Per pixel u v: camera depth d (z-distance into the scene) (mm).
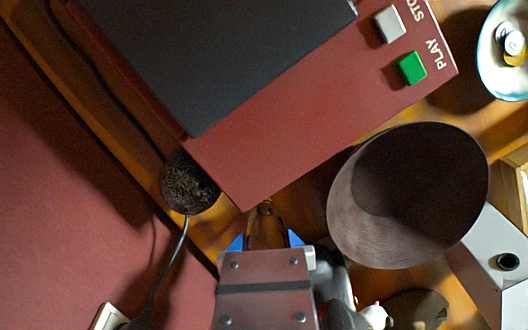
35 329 187
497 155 334
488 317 311
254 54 199
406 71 208
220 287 203
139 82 216
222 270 220
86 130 342
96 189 311
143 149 330
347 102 223
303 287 196
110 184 335
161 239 365
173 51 198
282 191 353
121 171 363
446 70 212
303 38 195
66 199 270
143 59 200
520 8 257
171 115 227
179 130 232
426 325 415
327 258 350
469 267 325
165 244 367
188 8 187
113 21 189
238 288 201
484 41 273
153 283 315
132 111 312
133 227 333
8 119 251
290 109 225
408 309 415
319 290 323
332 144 237
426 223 351
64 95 304
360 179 345
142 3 185
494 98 306
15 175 233
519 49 272
